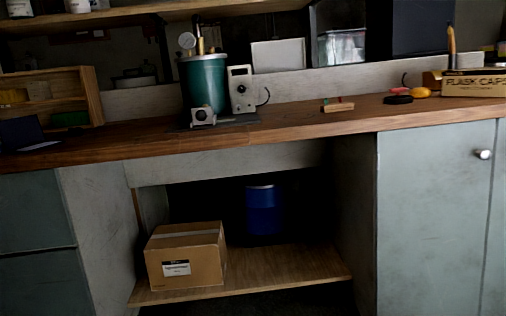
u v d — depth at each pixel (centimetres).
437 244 105.0
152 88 141.3
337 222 146.4
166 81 143.4
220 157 146.8
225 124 99.0
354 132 91.2
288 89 145.1
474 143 97.0
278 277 136.9
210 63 112.3
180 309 156.7
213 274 134.5
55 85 135.0
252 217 182.6
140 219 166.4
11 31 131.6
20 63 352.5
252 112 117.1
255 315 148.0
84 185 107.2
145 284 141.3
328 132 90.8
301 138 90.7
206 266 133.5
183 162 146.4
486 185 100.8
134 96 141.7
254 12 149.4
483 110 91.9
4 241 95.6
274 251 156.3
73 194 99.7
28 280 99.2
